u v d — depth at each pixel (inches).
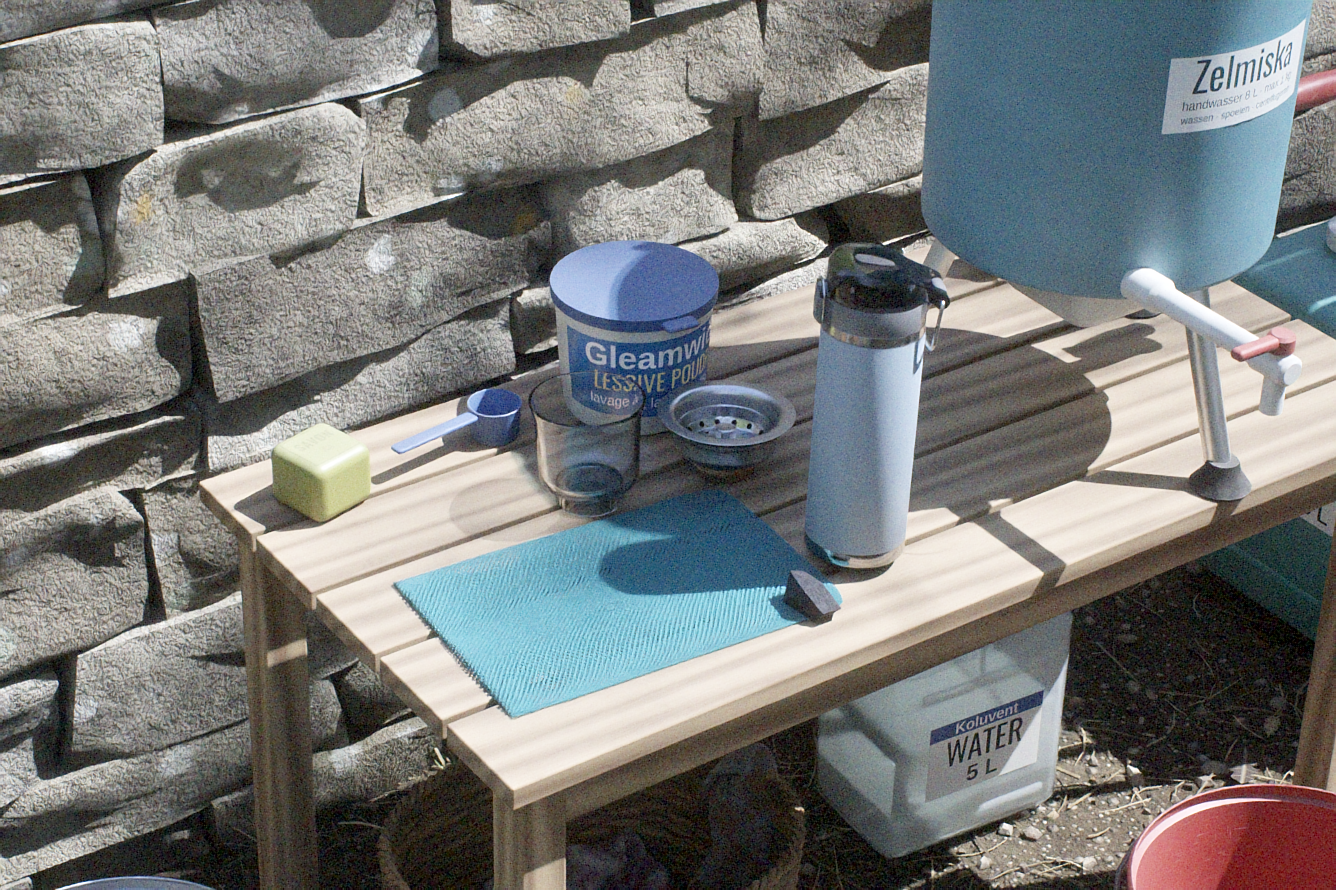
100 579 98.98
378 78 96.30
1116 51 85.78
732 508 91.92
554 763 80.72
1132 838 109.46
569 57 100.92
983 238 91.04
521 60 99.83
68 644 98.95
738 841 100.39
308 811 98.88
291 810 98.40
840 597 87.92
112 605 99.58
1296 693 117.91
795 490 93.07
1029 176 88.85
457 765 99.64
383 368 101.35
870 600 87.85
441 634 85.56
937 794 106.87
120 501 97.81
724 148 107.21
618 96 102.50
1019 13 86.49
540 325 105.15
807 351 100.78
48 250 92.12
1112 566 93.29
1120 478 94.11
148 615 100.91
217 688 104.21
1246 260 91.59
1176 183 88.22
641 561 89.17
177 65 91.18
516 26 98.33
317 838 108.74
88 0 88.36
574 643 85.58
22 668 98.34
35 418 94.14
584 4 99.70
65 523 96.84
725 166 107.78
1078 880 107.68
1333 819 96.44
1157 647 120.40
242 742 105.57
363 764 109.21
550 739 81.65
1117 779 112.88
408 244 99.94
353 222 98.31
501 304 104.07
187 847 106.97
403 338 101.13
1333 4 122.88
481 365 103.95
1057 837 109.75
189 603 101.73
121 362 94.96
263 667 94.99
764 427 94.12
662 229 106.73
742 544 90.06
